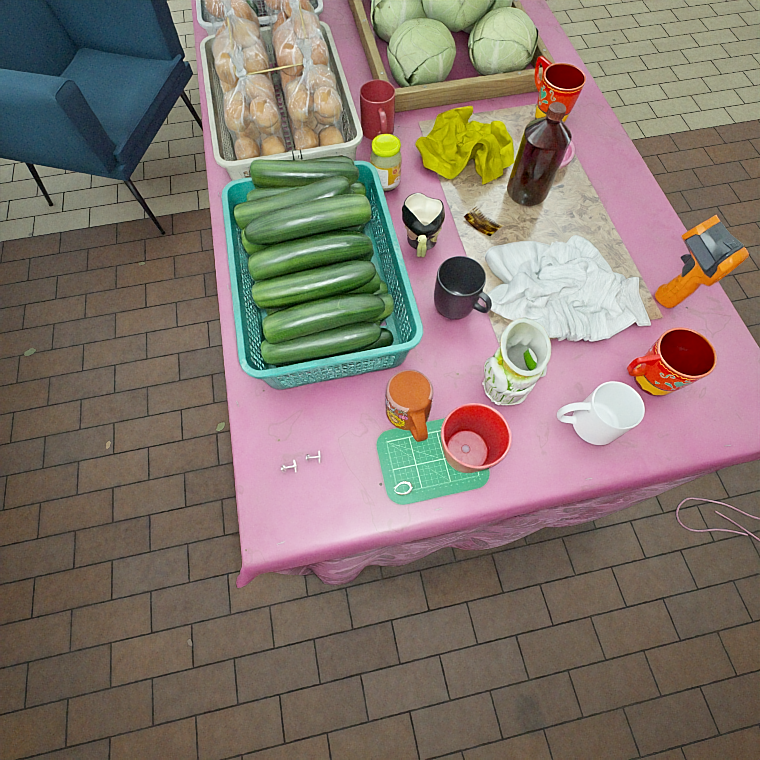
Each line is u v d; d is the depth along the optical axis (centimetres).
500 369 75.6
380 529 77.2
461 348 90.8
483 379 88.1
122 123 179.8
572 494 80.1
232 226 89.8
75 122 157.1
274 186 86.0
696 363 82.2
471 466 71.3
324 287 73.0
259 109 90.5
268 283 72.7
